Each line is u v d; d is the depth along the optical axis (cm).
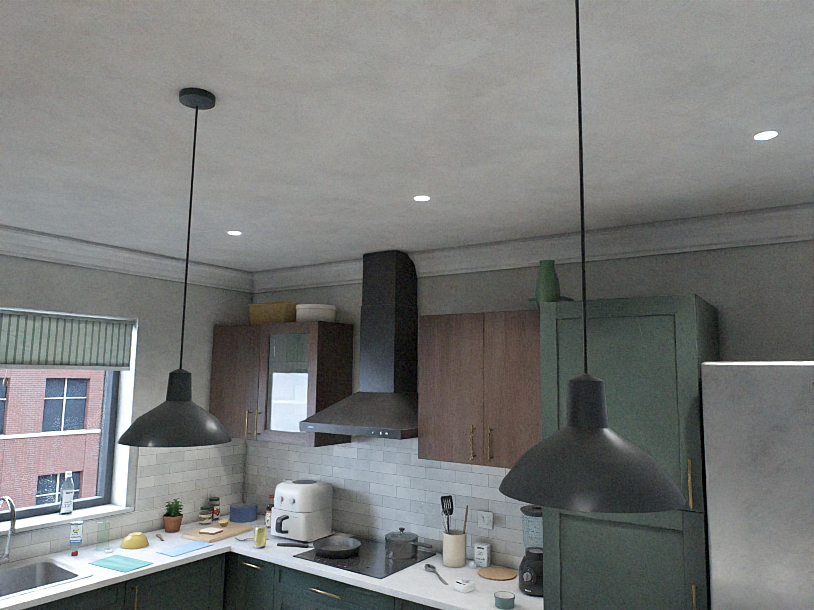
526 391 277.2
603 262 297.6
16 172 218.4
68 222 292.1
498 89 149.7
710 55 132.1
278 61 137.8
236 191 237.9
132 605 293.4
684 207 250.2
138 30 125.9
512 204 250.1
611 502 75.5
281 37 127.9
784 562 185.5
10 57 137.4
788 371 190.5
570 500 76.8
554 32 124.4
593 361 238.0
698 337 220.1
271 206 258.8
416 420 317.7
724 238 265.3
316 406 351.2
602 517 228.6
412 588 275.2
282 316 385.6
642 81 144.4
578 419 86.8
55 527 320.0
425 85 148.3
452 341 302.7
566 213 262.5
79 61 138.9
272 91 152.7
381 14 119.2
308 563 309.0
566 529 236.7
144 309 371.3
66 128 177.8
